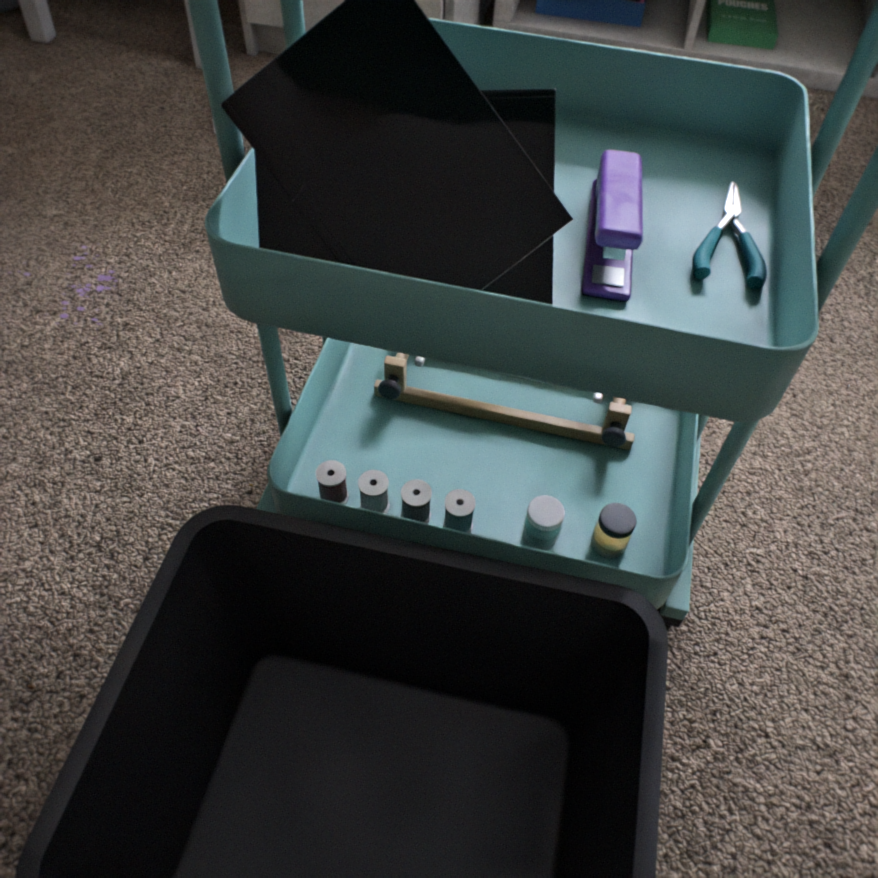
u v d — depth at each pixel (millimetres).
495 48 735
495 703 826
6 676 835
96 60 1565
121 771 611
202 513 688
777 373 510
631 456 903
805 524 978
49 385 1071
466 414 927
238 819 757
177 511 961
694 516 800
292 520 687
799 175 629
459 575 672
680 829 767
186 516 957
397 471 881
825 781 798
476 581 673
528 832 758
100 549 927
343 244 567
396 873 734
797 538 966
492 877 734
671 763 804
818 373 1128
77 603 886
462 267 567
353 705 824
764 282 623
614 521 792
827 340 1168
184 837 736
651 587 746
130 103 1479
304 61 551
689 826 769
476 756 798
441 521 844
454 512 797
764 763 807
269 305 572
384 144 557
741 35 1591
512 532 839
